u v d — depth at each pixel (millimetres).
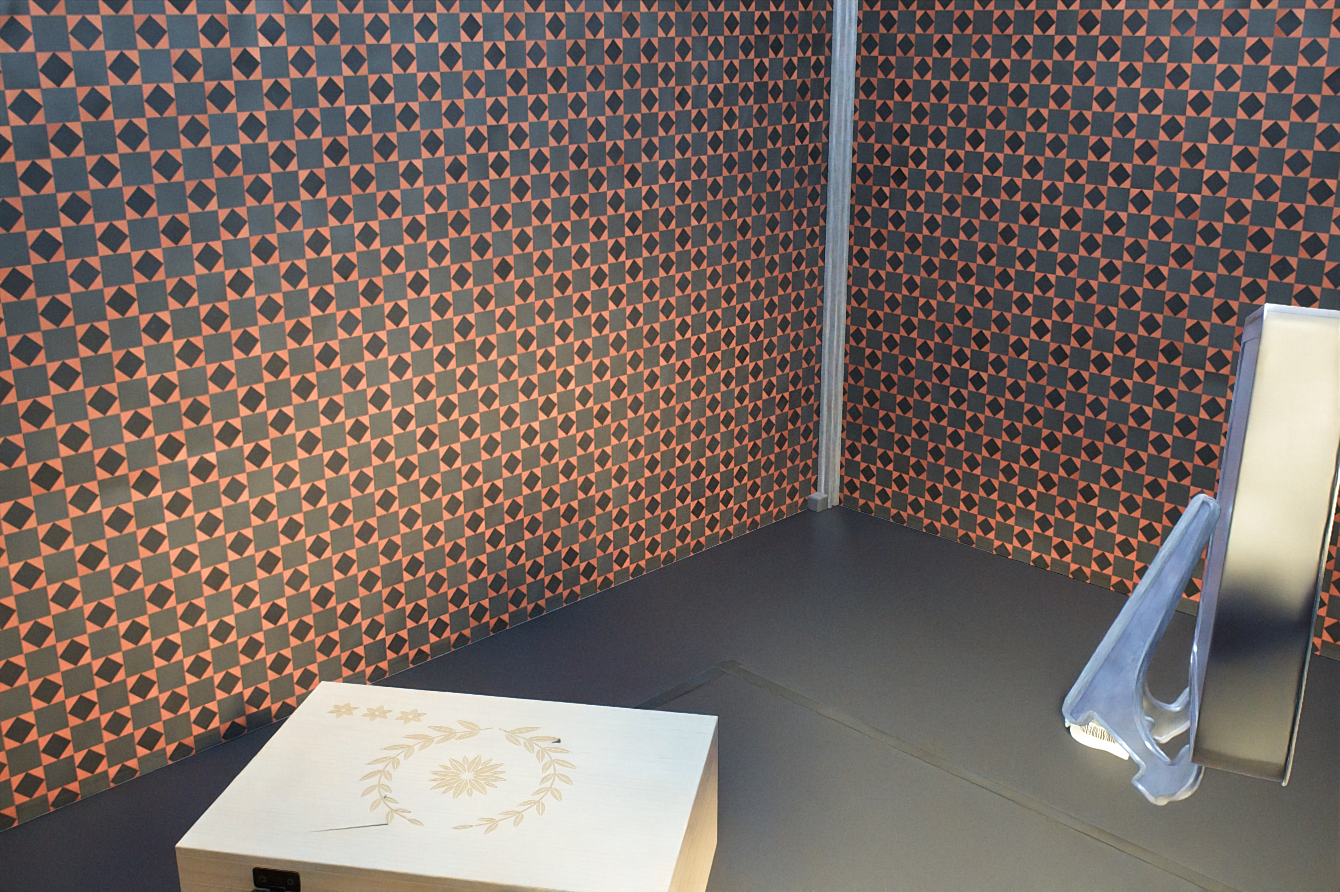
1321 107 1146
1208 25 1198
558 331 1277
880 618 1332
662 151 1323
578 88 1230
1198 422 1287
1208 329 1259
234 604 1091
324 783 861
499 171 1187
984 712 1153
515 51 1171
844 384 1590
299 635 1143
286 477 1100
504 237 1207
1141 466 1339
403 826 816
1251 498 464
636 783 860
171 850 968
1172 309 1280
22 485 949
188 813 1013
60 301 940
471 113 1152
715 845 965
